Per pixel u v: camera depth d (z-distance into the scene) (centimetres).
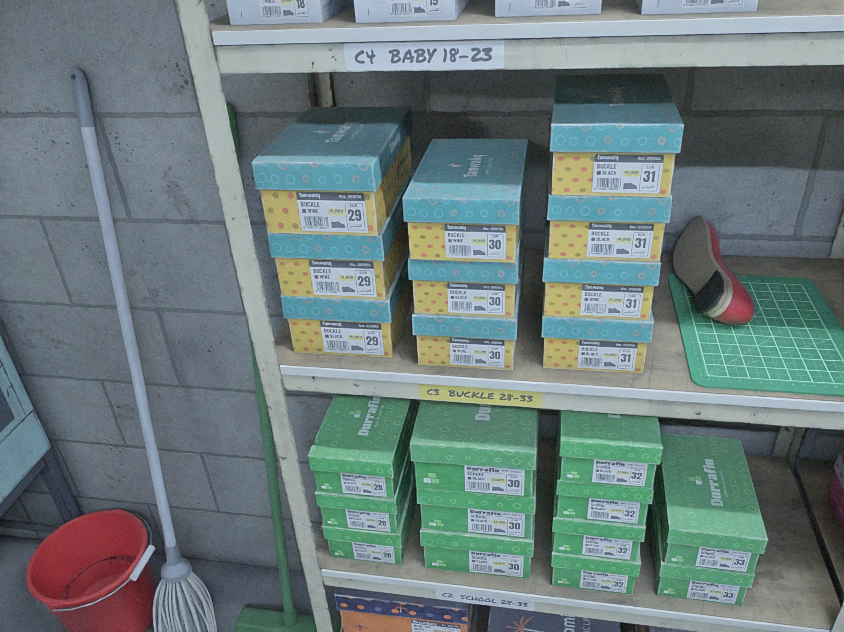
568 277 86.9
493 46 71.4
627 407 92.9
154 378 161.9
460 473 108.1
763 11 67.3
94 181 129.4
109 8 116.9
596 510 106.7
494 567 119.4
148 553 169.2
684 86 107.3
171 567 163.4
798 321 101.1
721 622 112.0
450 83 113.4
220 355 154.4
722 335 99.2
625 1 76.4
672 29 67.3
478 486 108.9
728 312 97.5
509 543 115.0
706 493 111.5
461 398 97.1
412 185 86.6
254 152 126.4
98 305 152.9
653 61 69.5
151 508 188.7
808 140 108.3
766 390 88.7
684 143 111.9
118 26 118.3
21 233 146.0
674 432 143.2
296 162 84.7
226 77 119.7
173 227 138.3
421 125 118.1
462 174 88.8
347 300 95.1
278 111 121.3
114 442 176.7
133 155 131.2
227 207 87.0
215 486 178.9
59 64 124.0
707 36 67.4
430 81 113.8
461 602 126.8
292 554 188.4
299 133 94.3
